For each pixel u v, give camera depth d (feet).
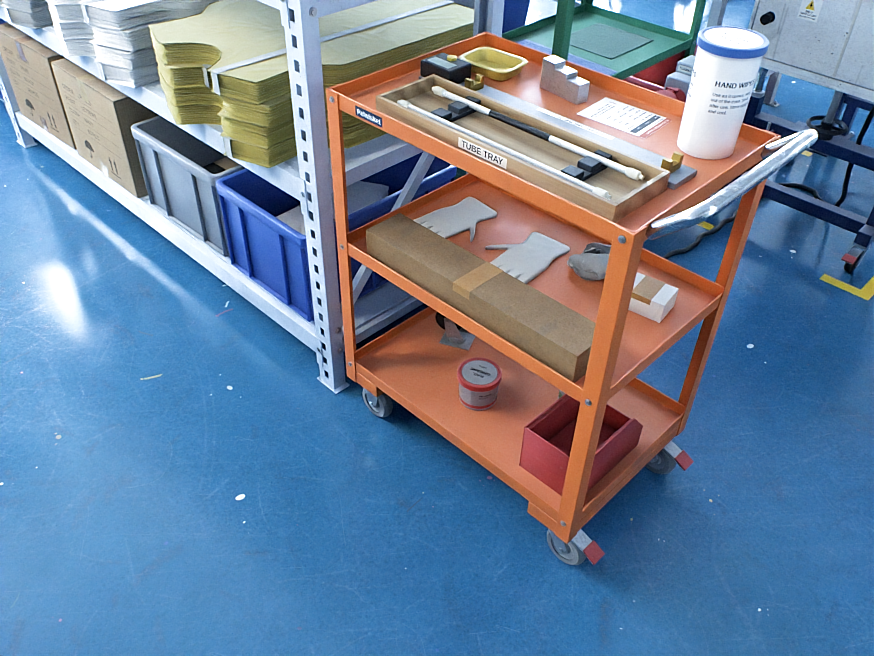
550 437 5.816
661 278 5.488
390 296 7.250
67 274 8.237
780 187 8.929
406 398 6.025
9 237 8.743
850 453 6.537
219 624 5.271
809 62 7.770
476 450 5.635
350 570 5.604
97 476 6.207
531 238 5.803
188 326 7.629
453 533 5.860
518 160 4.207
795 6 7.627
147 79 7.044
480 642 5.208
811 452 6.537
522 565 5.662
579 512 5.173
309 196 5.911
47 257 8.464
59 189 9.553
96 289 8.050
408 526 5.900
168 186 7.876
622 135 4.703
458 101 4.828
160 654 5.105
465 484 6.214
